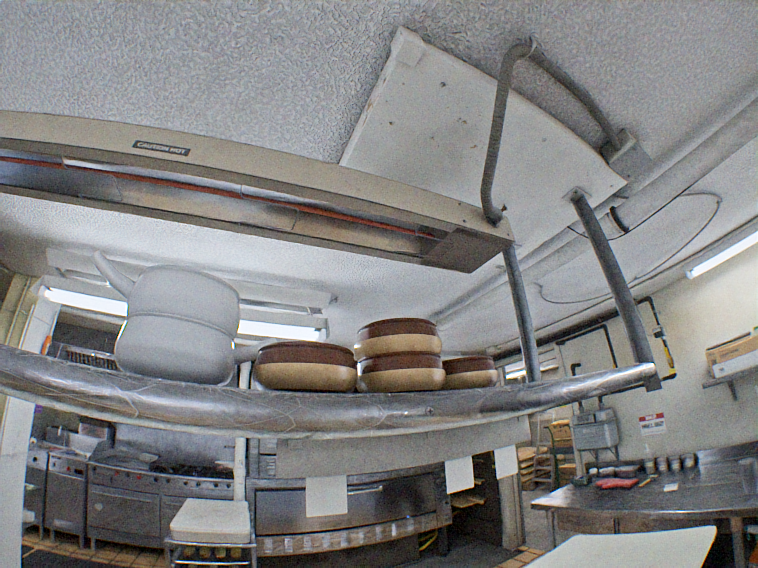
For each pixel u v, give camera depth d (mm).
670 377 1308
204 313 260
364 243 570
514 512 2274
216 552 1181
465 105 470
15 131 240
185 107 478
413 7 362
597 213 830
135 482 1917
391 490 2330
